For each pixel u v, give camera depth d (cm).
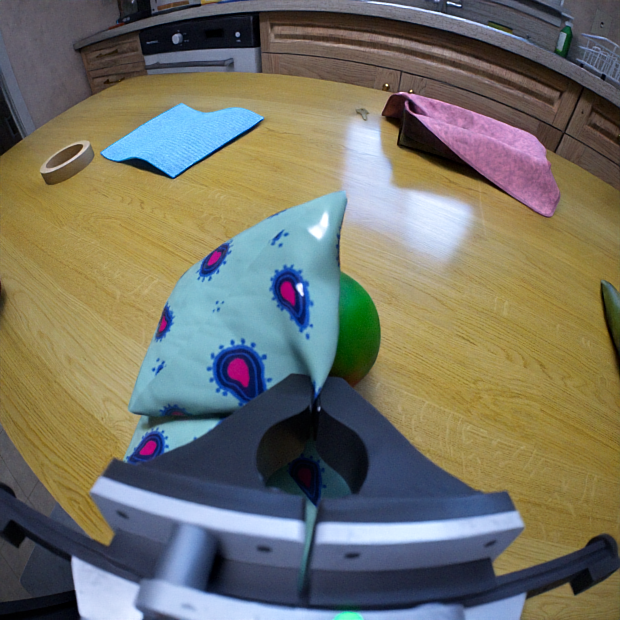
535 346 21.4
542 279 25.5
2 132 178.3
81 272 25.3
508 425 18.0
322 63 73.6
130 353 20.8
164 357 12.9
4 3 43.9
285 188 31.9
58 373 19.4
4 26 53.2
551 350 21.2
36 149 46.3
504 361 20.7
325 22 62.6
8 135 168.5
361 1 52.5
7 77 72.5
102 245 27.3
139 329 21.9
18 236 29.1
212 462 6.9
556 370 20.1
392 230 28.3
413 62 62.3
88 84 117.2
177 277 24.8
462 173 35.5
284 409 9.5
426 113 36.3
